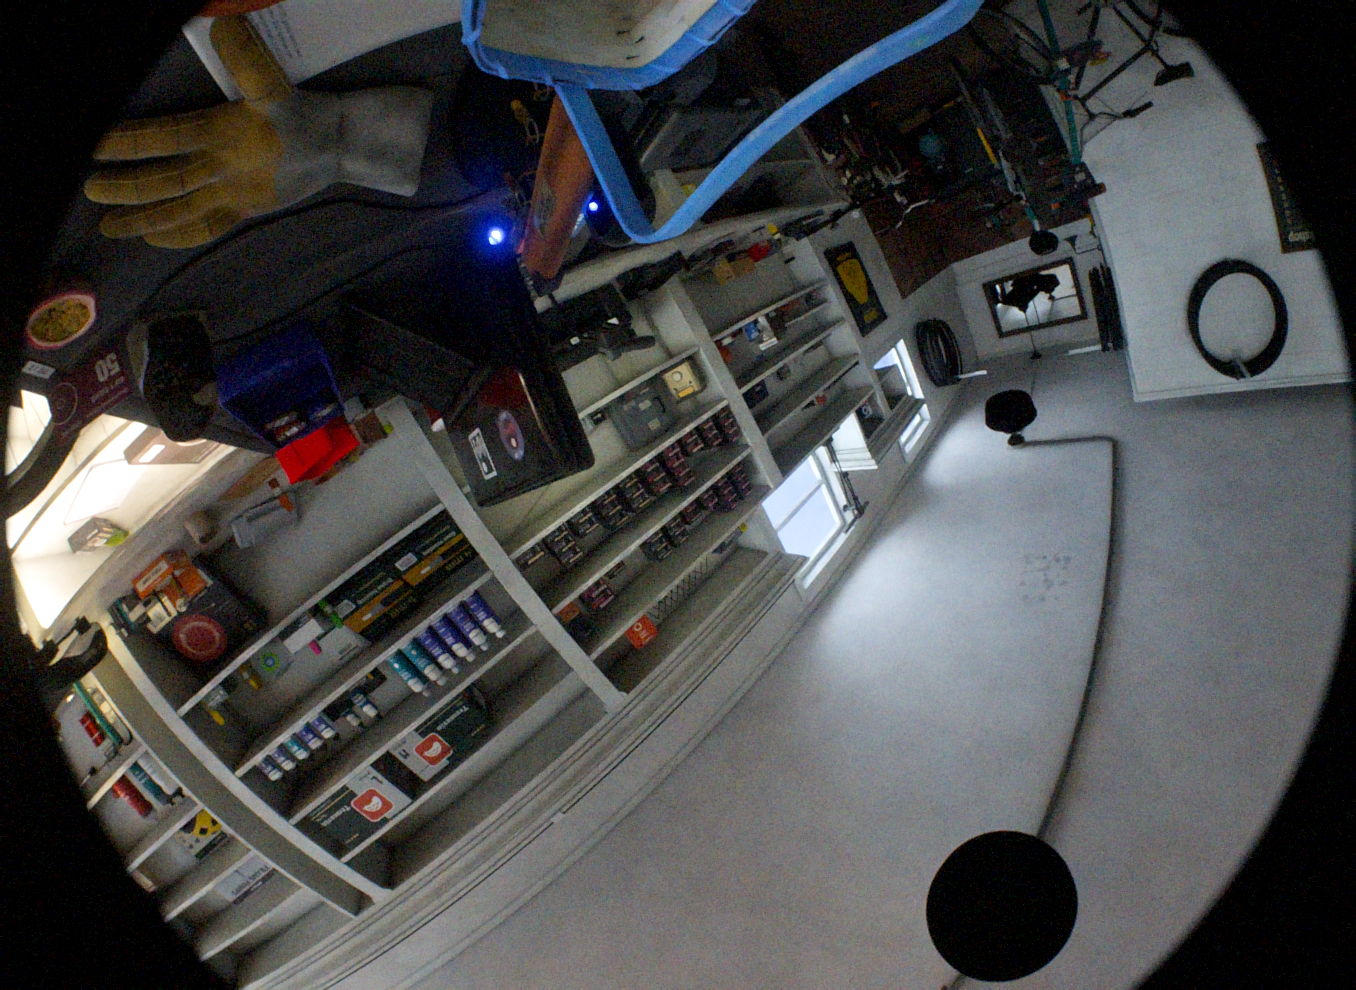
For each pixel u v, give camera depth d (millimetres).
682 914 1147
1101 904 497
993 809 966
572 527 1459
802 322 2480
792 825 1325
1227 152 719
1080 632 1276
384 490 1274
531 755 1409
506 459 562
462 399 579
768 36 1025
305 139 152
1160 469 1547
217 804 666
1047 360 3398
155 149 75
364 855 980
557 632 1347
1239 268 943
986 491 2431
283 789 877
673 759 1889
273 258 244
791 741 1703
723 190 169
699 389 1711
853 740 1540
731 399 1787
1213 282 1116
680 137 455
